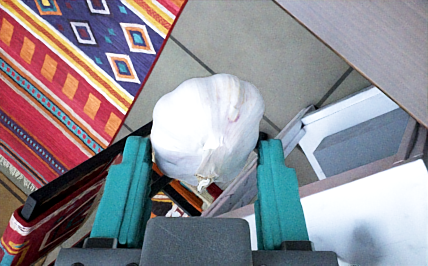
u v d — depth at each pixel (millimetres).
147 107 1630
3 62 1853
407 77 453
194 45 1458
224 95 219
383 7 439
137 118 1668
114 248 163
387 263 645
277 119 1429
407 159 593
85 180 1129
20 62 1811
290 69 1351
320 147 1142
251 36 1366
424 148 599
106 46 1602
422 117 461
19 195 2129
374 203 620
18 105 1908
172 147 221
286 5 478
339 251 671
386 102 1114
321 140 1223
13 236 935
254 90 231
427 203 589
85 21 1601
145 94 1613
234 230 142
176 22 1456
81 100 1746
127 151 222
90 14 1581
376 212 623
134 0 1486
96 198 1175
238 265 131
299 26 1294
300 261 161
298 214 192
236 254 135
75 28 1632
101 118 1736
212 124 215
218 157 211
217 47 1427
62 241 1217
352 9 452
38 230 972
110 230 181
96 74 1668
